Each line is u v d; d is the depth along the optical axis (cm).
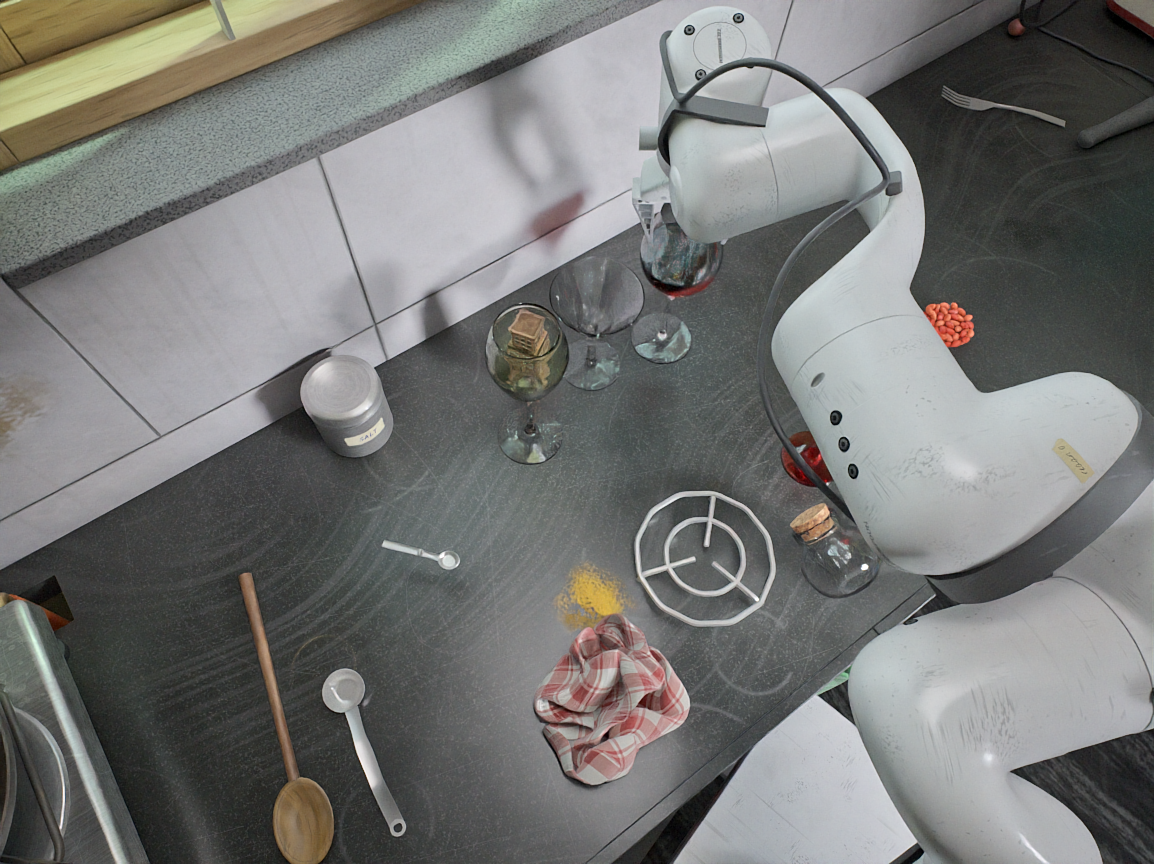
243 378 85.3
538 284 105.3
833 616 85.9
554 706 79.9
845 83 115.8
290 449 93.2
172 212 64.2
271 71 70.5
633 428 95.8
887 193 46.3
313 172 70.0
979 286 107.1
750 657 83.7
